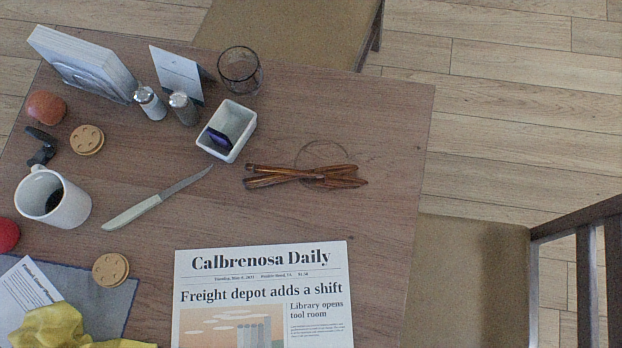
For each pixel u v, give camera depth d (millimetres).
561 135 1718
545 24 1862
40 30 855
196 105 947
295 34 1330
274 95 951
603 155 1692
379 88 952
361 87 953
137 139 926
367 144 916
